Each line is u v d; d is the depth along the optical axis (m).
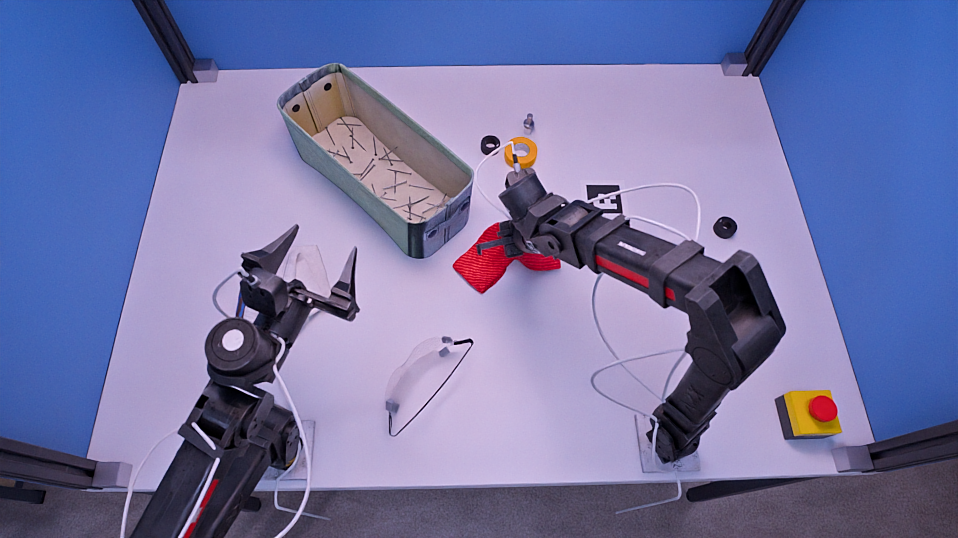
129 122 1.060
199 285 1.051
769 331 0.589
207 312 1.028
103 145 0.979
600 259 0.699
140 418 0.945
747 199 1.137
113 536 1.565
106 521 1.581
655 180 1.155
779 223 1.113
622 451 0.925
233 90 1.256
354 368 0.984
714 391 0.659
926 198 0.821
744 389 0.970
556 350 0.999
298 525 1.582
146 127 1.120
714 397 0.669
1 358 0.745
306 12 1.151
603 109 1.235
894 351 0.888
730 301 0.601
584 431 0.939
